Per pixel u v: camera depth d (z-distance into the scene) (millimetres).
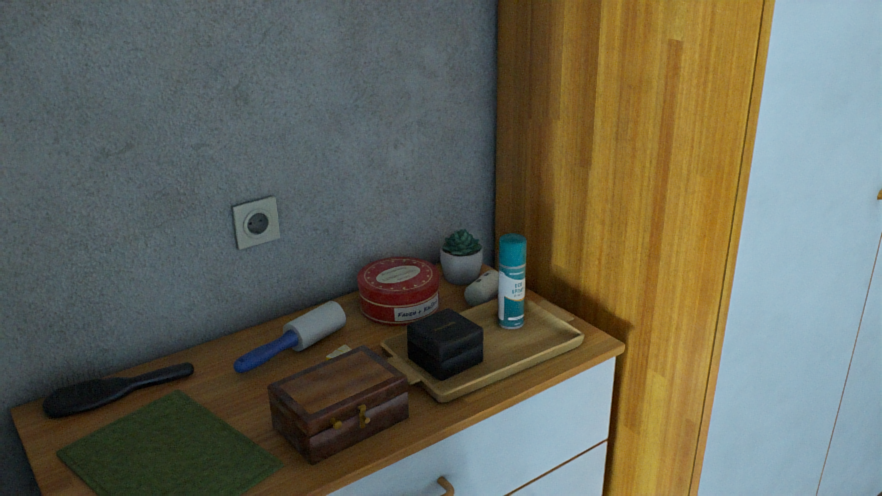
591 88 1381
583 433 1413
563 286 1587
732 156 1184
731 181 1198
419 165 1563
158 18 1177
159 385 1284
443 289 1561
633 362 1480
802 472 1714
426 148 1559
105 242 1247
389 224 1570
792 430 1598
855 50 1234
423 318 1328
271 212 1395
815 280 1423
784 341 1432
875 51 1273
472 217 1694
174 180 1279
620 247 1428
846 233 1434
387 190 1538
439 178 1604
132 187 1242
